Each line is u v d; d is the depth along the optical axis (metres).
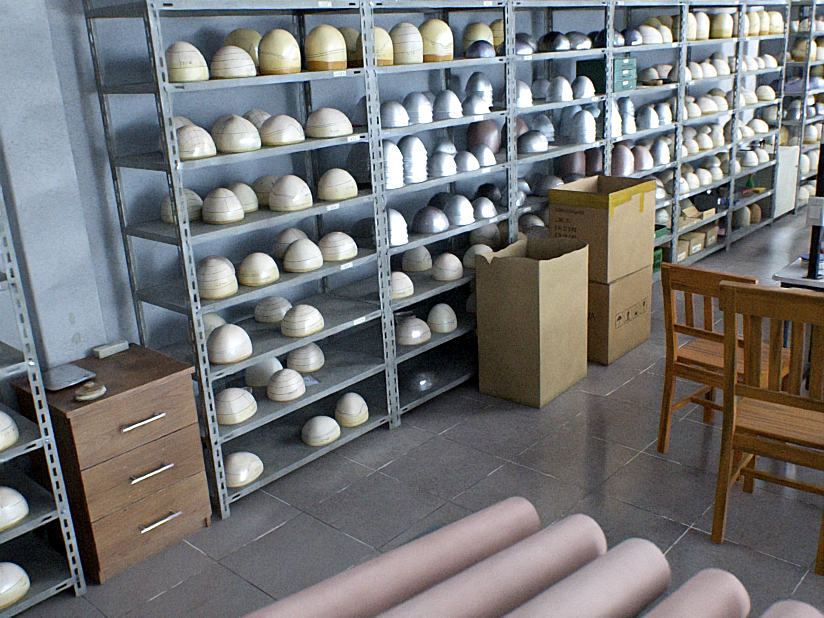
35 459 3.055
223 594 2.834
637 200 4.530
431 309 4.255
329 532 3.162
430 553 1.495
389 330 3.850
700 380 3.418
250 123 3.135
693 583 1.440
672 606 1.351
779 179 7.486
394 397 3.959
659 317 5.329
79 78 3.117
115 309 3.389
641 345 4.870
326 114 3.423
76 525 2.938
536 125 5.086
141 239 3.423
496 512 1.675
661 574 1.509
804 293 2.497
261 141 3.267
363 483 3.505
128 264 3.268
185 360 3.288
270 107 3.799
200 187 3.593
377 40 3.541
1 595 2.685
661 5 5.642
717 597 1.403
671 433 3.782
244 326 3.660
